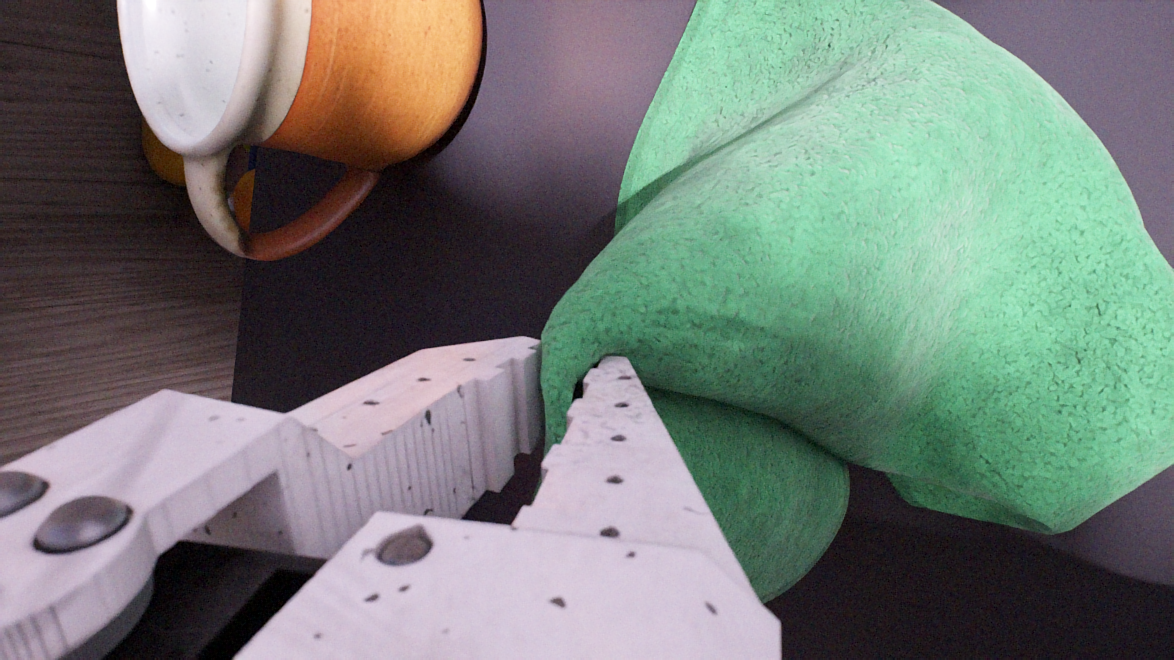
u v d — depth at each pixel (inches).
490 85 10.89
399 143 10.14
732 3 8.05
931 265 5.73
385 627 1.98
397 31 9.02
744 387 5.02
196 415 2.84
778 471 6.34
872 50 6.57
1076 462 6.00
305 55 8.45
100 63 33.80
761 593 6.98
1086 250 6.04
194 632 2.20
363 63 8.94
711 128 8.35
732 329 4.77
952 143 5.50
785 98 7.38
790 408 5.47
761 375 5.02
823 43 7.27
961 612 7.46
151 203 37.97
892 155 5.35
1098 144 6.05
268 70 8.14
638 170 9.26
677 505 2.92
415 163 12.20
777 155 5.46
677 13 8.77
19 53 31.58
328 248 14.15
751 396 5.13
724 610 2.10
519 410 4.67
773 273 4.89
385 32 8.93
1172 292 5.79
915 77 5.87
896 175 5.31
